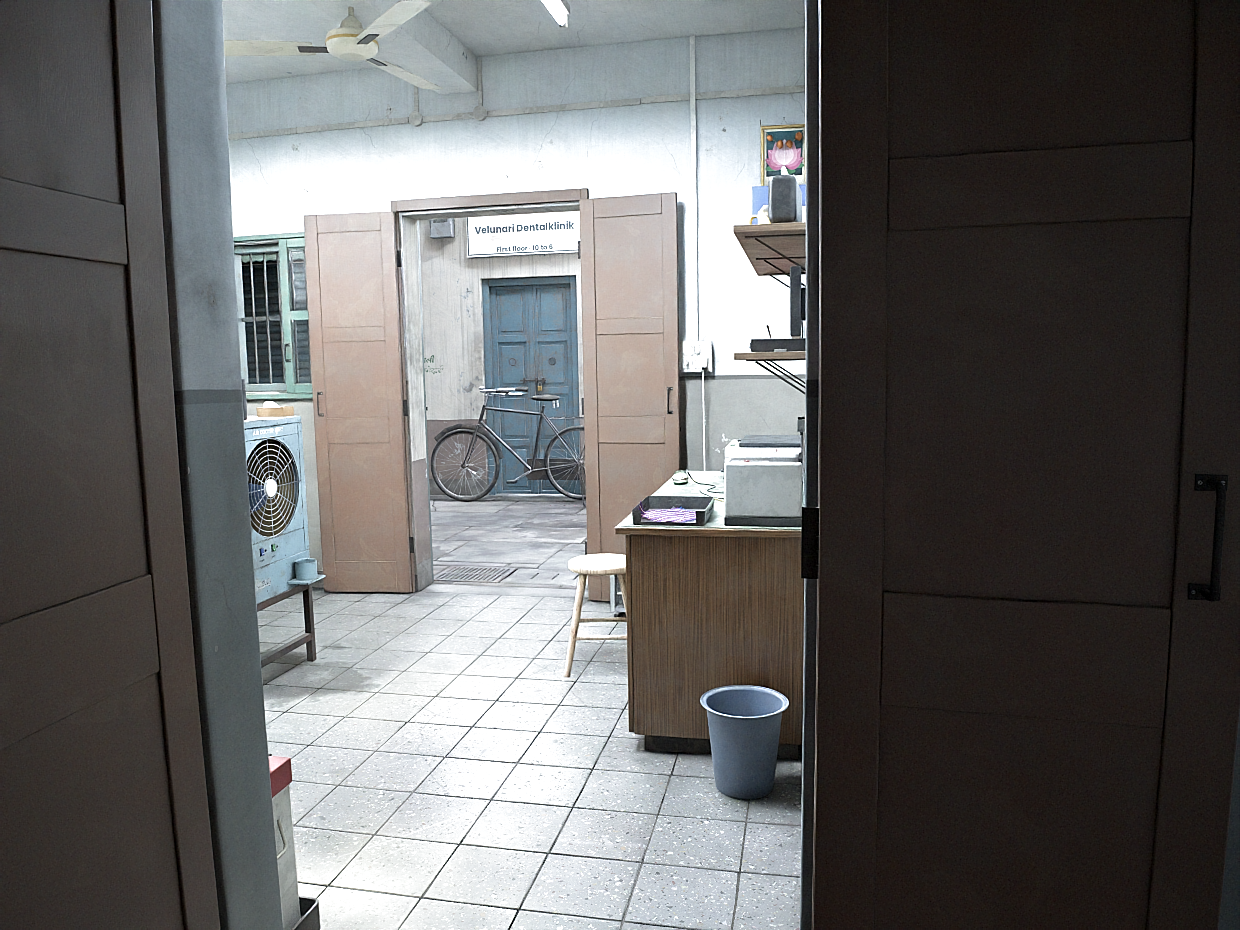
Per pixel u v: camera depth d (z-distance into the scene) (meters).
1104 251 0.938
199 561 1.337
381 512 4.951
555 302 8.465
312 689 3.530
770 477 2.743
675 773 2.758
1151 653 0.963
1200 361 0.916
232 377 1.415
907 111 0.982
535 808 2.553
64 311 1.062
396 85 4.732
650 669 2.874
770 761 2.579
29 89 1.002
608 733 3.069
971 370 0.993
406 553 4.957
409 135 4.750
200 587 1.339
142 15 1.174
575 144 4.575
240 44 3.422
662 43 4.425
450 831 2.431
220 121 1.373
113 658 1.137
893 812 1.077
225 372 1.397
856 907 1.099
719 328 4.534
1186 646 0.951
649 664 2.872
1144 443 0.947
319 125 4.834
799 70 4.308
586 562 3.719
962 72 0.960
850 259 1.014
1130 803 0.992
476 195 4.677
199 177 1.328
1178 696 0.959
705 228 4.490
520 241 8.309
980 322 0.984
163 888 1.231
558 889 2.149
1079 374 0.959
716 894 2.116
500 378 8.674
